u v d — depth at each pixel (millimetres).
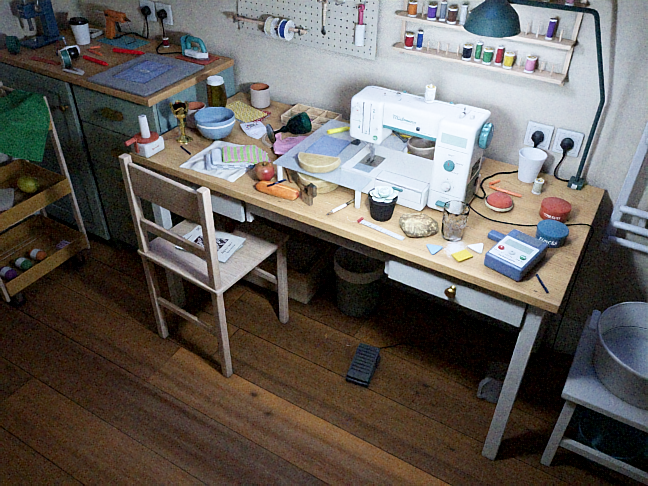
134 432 2017
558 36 1750
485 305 1601
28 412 2078
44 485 1858
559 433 1826
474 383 2207
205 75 2302
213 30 2425
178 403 2117
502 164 2020
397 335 2401
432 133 1667
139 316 2470
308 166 1799
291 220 1857
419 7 1923
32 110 2248
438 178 1707
